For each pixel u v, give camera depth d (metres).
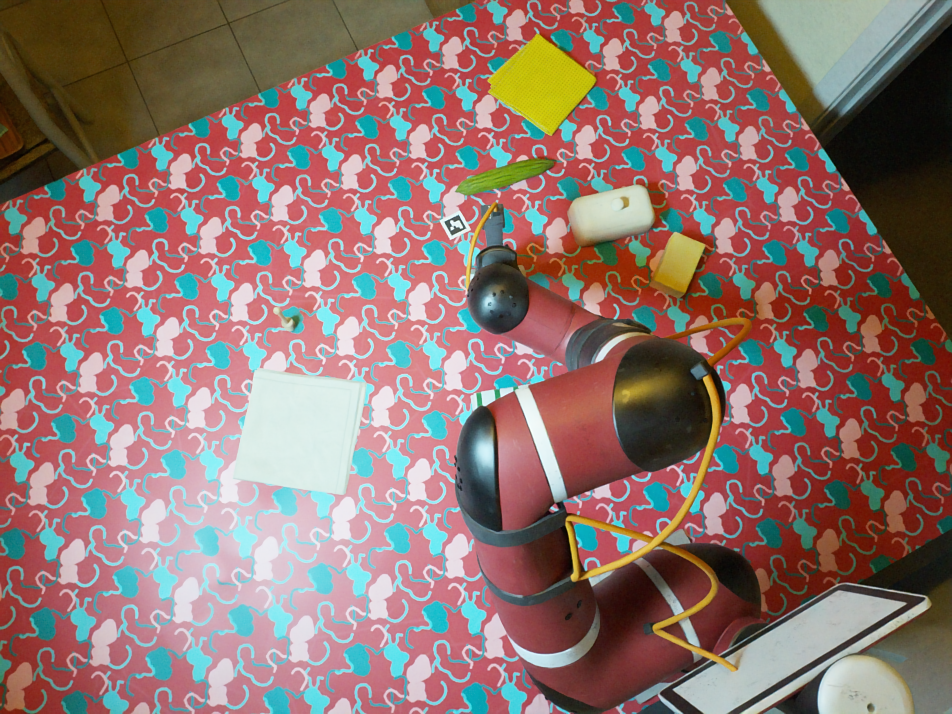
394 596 1.219
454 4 1.981
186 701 1.174
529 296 0.983
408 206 1.371
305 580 1.220
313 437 1.270
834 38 1.454
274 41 2.281
